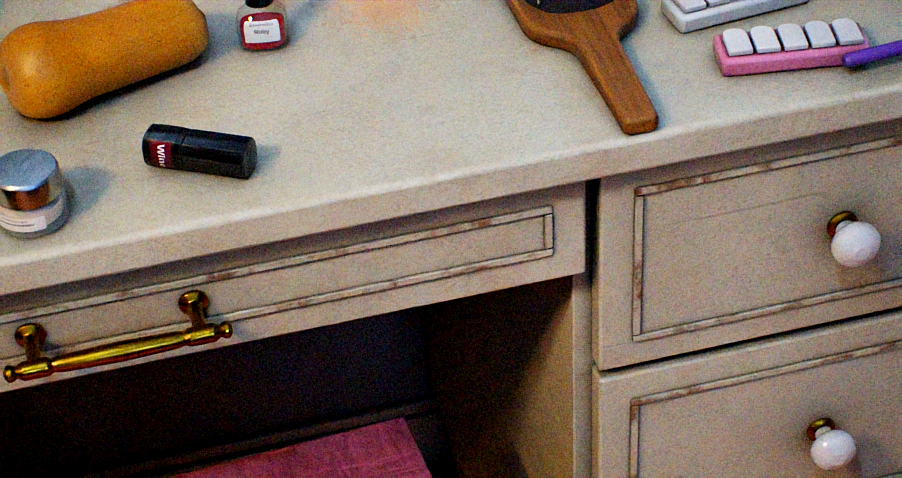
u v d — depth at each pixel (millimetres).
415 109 1185
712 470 1370
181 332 1131
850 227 1230
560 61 1219
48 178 1086
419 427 1967
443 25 1257
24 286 1103
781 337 1313
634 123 1147
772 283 1274
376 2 1281
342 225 1135
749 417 1347
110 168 1152
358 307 1195
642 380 1298
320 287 1178
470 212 1173
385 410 1950
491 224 1179
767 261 1261
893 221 1269
